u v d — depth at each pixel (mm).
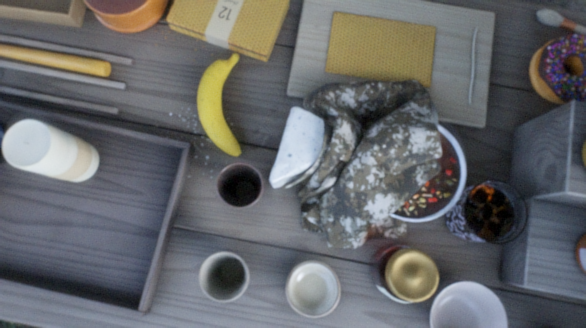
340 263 562
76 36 614
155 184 572
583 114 473
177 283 553
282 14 603
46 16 594
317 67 598
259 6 600
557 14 615
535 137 539
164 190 570
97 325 541
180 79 605
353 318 549
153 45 614
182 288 552
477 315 541
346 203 519
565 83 567
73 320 542
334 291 539
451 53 606
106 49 611
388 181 512
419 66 599
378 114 586
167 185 572
